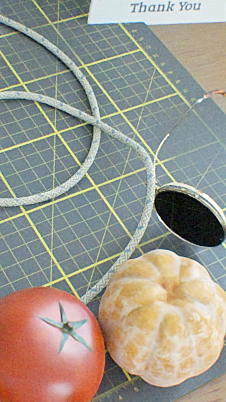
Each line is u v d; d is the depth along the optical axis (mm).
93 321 366
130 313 363
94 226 457
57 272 432
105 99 527
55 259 437
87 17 581
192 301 367
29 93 512
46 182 472
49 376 336
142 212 469
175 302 366
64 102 519
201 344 362
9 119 501
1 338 340
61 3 587
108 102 526
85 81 529
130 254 432
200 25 602
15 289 420
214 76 566
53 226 452
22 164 478
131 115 522
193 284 372
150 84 545
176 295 370
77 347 348
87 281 431
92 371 348
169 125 521
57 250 441
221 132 525
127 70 550
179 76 555
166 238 459
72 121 509
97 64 549
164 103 534
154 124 520
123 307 365
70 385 339
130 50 565
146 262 381
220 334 371
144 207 437
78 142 498
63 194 468
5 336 339
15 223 449
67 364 340
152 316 359
